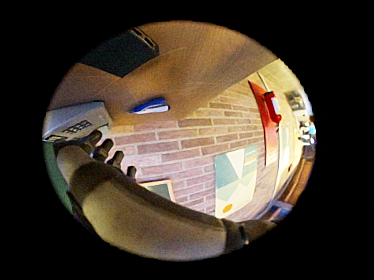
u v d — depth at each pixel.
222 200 0.561
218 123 0.564
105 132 0.252
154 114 0.329
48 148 0.183
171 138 0.480
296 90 0.929
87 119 0.152
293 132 1.351
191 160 0.506
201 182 0.518
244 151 0.621
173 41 0.054
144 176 0.437
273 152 0.783
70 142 0.050
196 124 0.519
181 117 0.434
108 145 0.157
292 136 1.272
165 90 0.170
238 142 0.609
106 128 0.252
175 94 0.194
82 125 0.157
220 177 0.552
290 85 0.882
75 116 0.114
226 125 0.584
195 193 0.508
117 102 0.176
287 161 1.080
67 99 0.084
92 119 0.168
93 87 0.095
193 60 0.089
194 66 0.102
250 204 0.696
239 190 0.612
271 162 0.795
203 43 0.057
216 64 0.095
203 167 0.526
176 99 0.223
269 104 0.671
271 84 1.036
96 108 0.140
